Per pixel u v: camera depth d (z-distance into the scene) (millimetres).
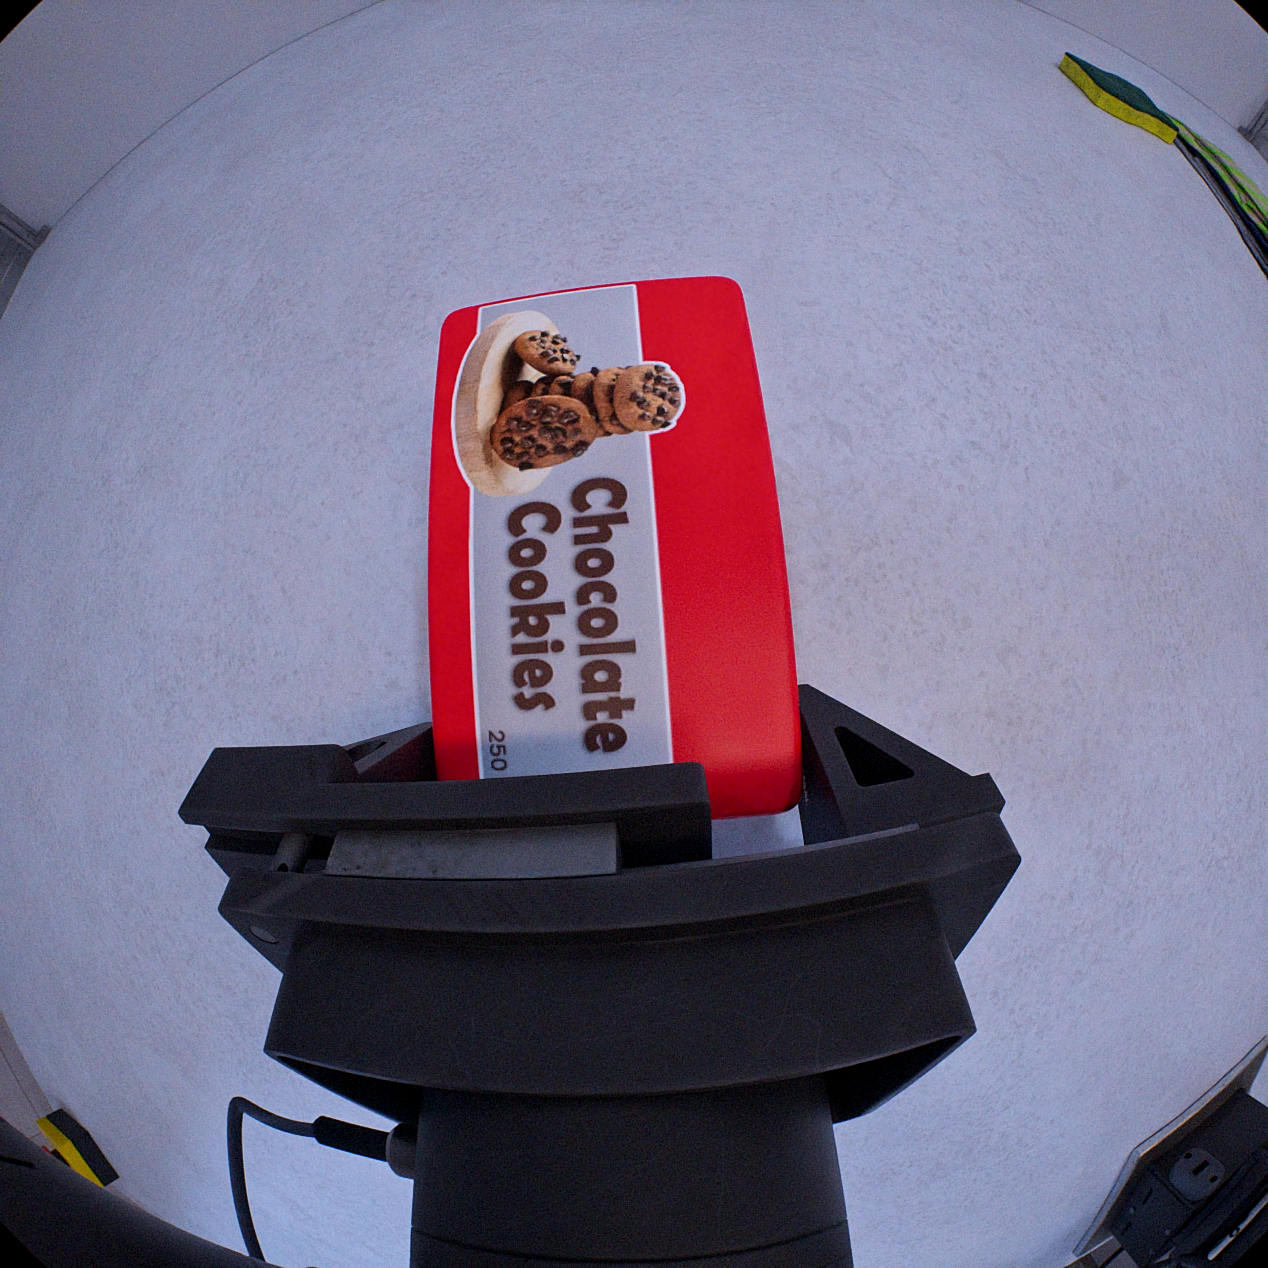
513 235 187
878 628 162
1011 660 157
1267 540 148
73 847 179
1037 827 151
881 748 107
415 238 191
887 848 60
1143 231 168
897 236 175
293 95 229
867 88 187
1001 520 162
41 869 181
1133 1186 100
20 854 184
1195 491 155
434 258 189
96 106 164
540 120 196
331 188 203
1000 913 149
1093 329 165
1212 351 159
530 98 199
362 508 179
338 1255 143
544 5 218
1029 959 145
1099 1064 133
